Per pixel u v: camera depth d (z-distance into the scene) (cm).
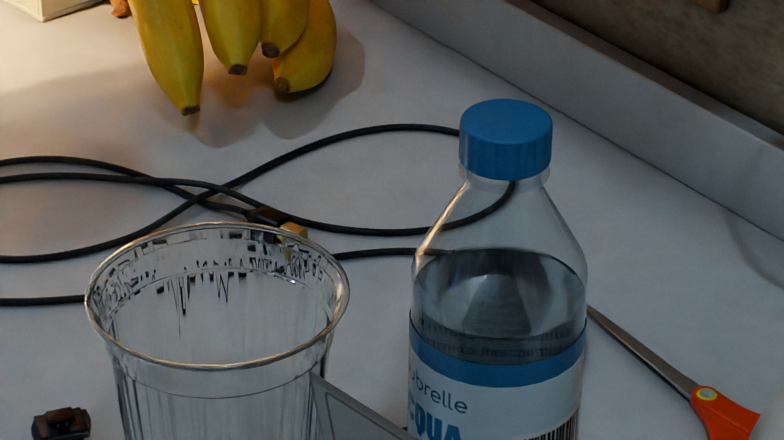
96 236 102.8
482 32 118.0
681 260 101.5
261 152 110.3
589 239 103.1
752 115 104.4
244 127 112.7
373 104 115.1
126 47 120.9
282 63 114.2
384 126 112.2
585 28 113.1
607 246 102.5
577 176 108.5
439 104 115.2
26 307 97.3
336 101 115.4
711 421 89.0
